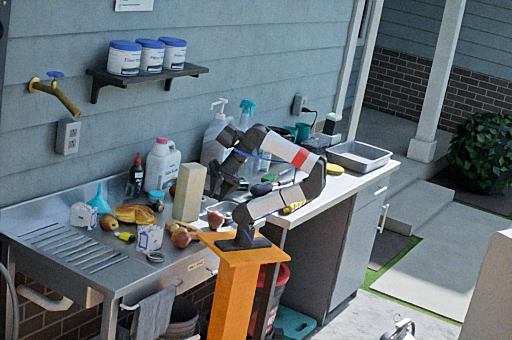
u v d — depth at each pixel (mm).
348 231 3714
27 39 2251
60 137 2482
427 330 4031
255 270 2523
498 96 7837
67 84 2476
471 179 6497
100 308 3035
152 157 2889
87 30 2465
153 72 2626
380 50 8432
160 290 2370
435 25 8056
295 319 3847
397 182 6021
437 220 5788
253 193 3093
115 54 2484
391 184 5941
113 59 2492
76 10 2394
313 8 3913
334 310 4094
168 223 2618
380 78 8497
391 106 8493
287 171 3500
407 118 8421
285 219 2928
